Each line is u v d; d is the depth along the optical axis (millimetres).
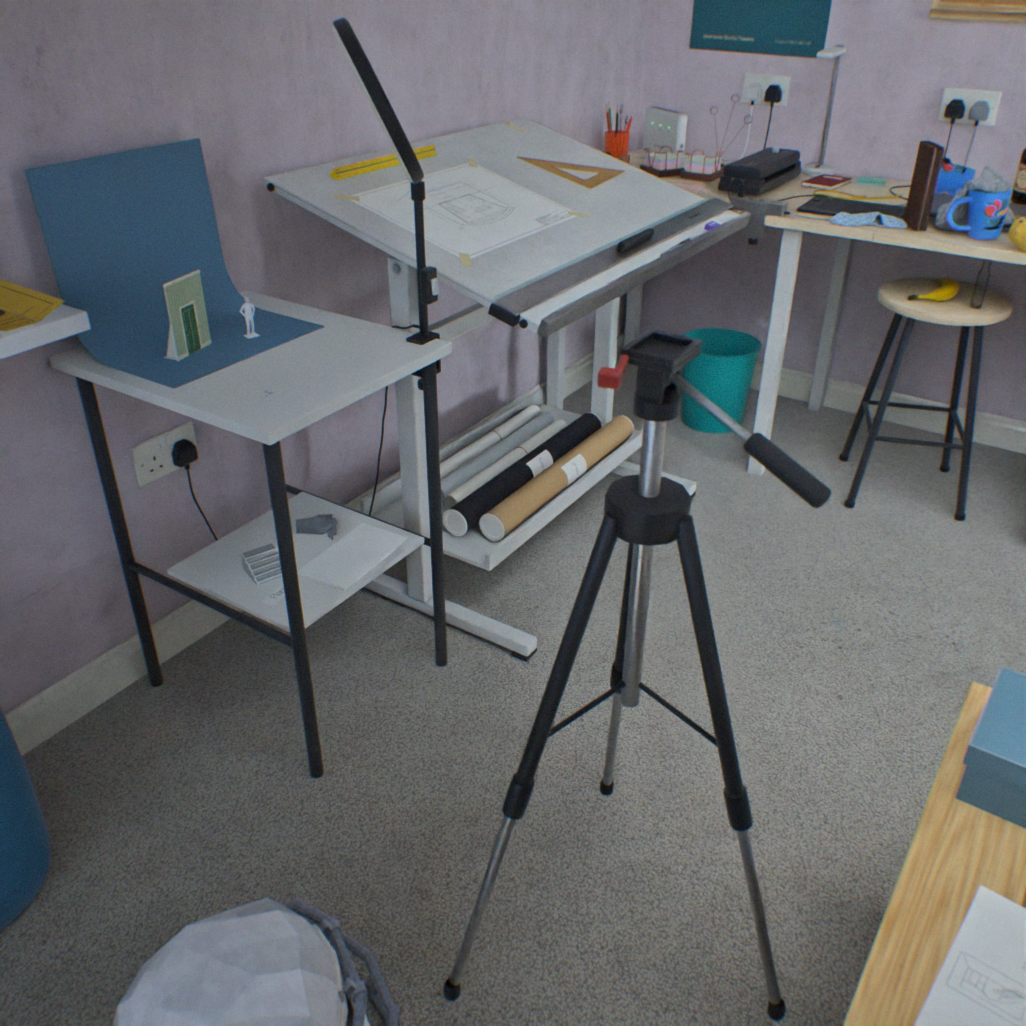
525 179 2147
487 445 2481
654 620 2177
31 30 1454
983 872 1039
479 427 2533
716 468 2811
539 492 2222
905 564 2382
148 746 1826
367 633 2129
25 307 1384
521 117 2588
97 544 1826
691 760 1805
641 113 3132
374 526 1917
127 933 1482
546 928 1495
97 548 1829
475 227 1879
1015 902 1007
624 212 2128
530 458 2346
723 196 2585
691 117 3047
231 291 1825
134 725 1875
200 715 1900
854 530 2518
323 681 1990
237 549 1841
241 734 1855
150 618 1992
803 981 1421
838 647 2098
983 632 2148
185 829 1656
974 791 1110
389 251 1741
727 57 2909
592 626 2157
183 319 1585
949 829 1090
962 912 996
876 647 2099
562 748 1829
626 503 1084
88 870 1582
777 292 2506
